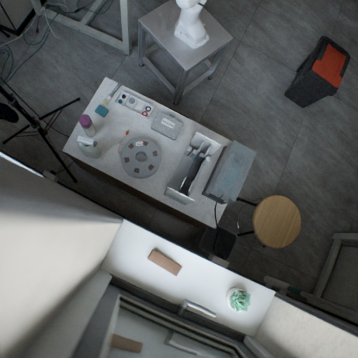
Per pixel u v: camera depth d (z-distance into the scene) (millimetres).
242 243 2220
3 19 2038
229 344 983
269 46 2483
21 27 2182
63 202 251
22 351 310
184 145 1612
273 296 1120
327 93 2023
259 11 2526
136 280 1066
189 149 1498
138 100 1606
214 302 1090
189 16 1593
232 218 2236
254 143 2338
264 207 1793
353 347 623
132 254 1077
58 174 2119
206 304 1085
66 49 2251
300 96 2296
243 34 2466
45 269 259
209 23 1808
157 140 1597
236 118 2347
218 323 1076
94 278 867
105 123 1574
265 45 2479
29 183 253
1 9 1888
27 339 312
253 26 2492
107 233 702
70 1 2313
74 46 2263
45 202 186
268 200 1802
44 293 300
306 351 775
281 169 2339
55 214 214
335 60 1976
